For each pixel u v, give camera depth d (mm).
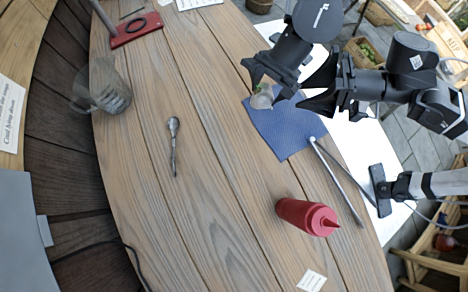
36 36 250
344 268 323
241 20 526
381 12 1777
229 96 437
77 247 259
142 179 373
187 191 370
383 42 1771
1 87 150
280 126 417
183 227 348
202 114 422
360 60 1492
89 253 287
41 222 128
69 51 465
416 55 129
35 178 230
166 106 425
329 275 319
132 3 568
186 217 354
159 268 318
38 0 239
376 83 200
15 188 109
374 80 201
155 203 360
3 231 74
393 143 1336
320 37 148
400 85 171
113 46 472
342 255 333
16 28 177
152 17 512
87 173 420
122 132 403
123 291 315
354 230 350
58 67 396
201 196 368
